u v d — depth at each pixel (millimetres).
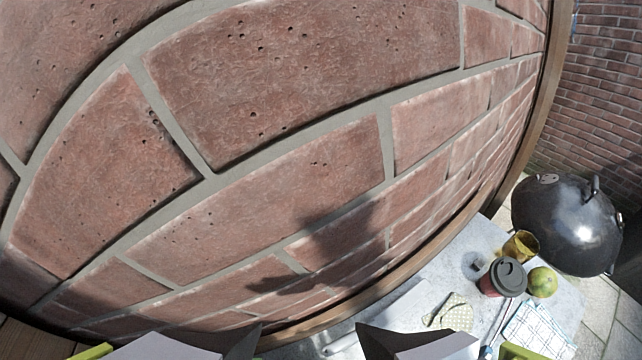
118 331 98
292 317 244
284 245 123
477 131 170
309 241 129
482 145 207
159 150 55
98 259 58
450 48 84
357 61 70
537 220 275
